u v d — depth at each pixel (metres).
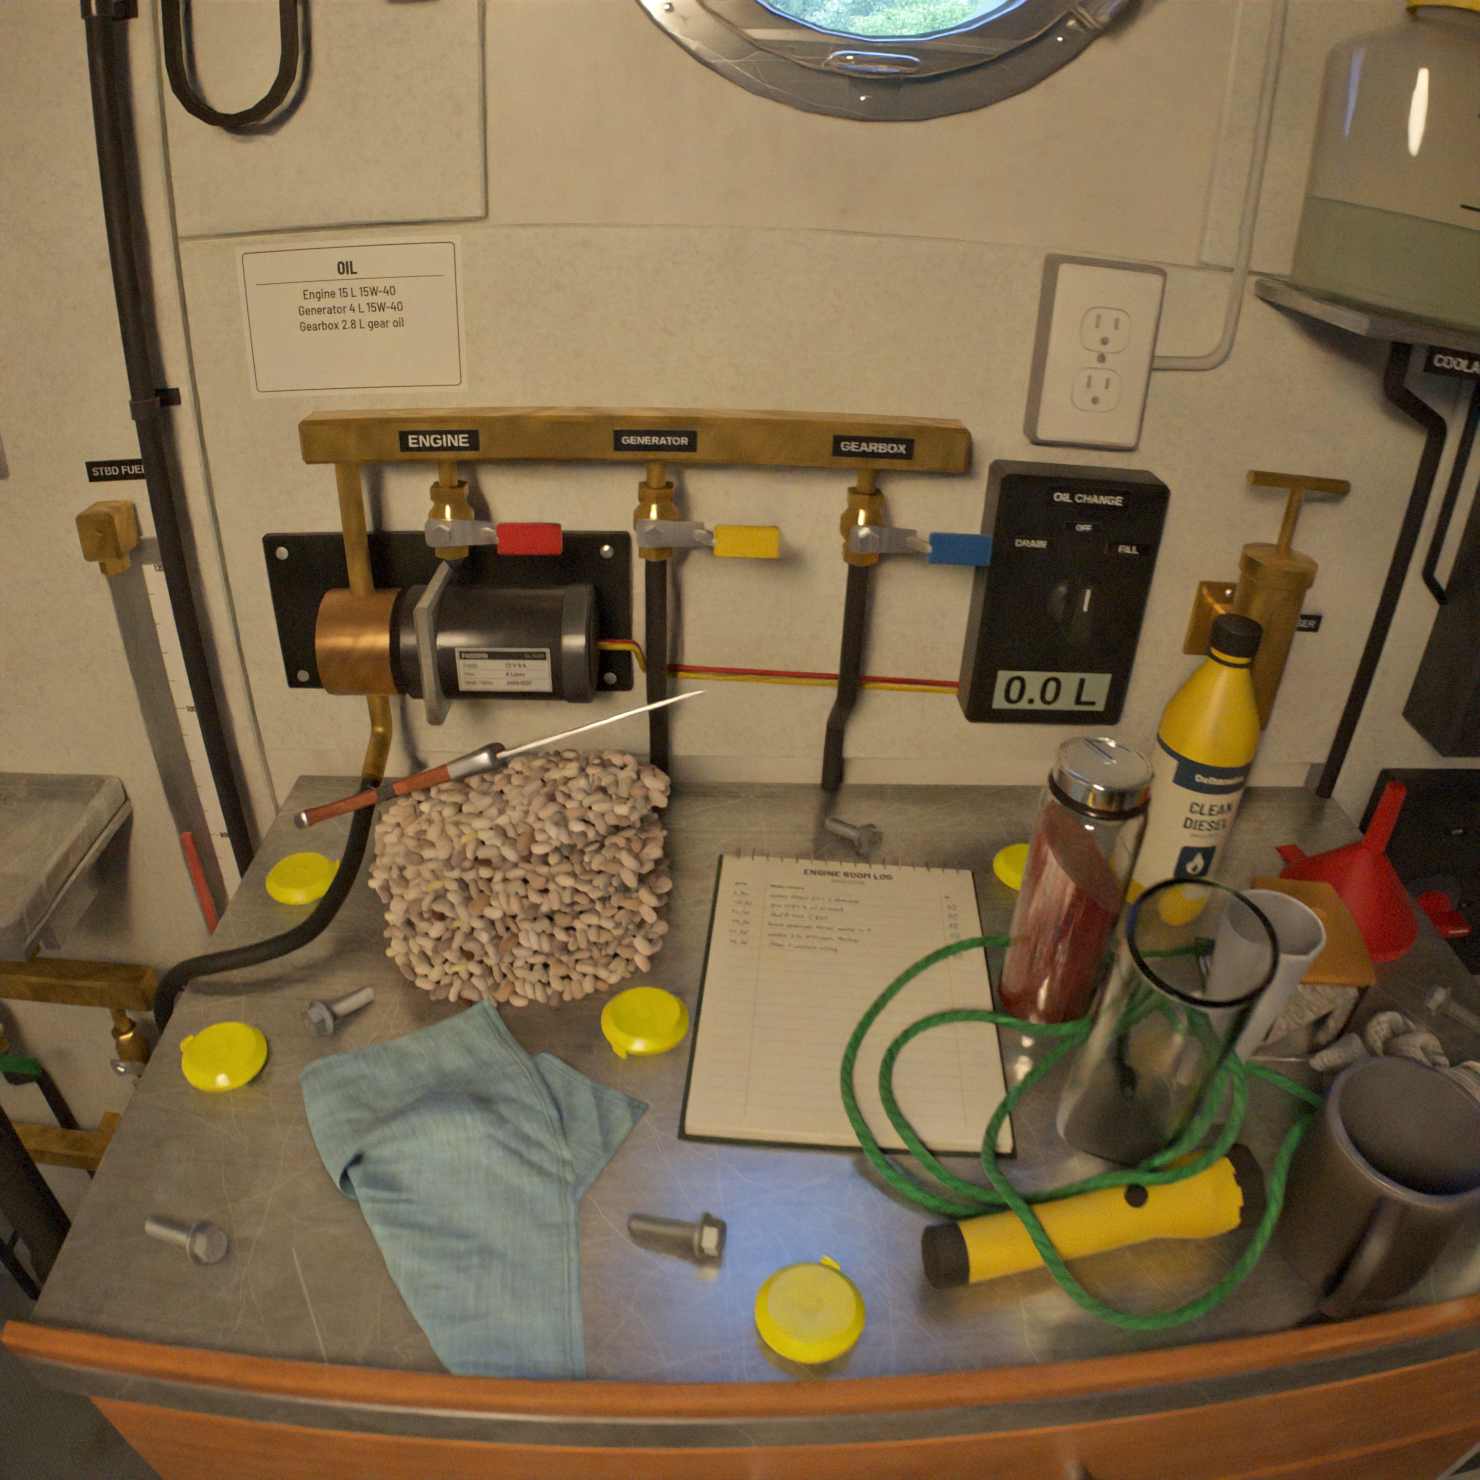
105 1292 0.411
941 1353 0.424
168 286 0.593
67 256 0.575
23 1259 1.202
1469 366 0.515
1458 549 0.724
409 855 0.549
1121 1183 0.468
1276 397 0.666
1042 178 0.600
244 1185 0.474
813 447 0.613
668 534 0.626
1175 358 0.642
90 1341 0.376
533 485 0.682
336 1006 0.569
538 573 0.704
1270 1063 0.574
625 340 0.635
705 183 0.597
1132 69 0.563
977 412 0.669
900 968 0.627
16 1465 1.003
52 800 0.775
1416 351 0.647
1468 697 0.720
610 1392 0.390
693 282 0.618
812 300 0.627
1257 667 0.681
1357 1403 0.456
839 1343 0.418
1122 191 0.604
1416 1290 0.439
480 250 0.600
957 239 0.617
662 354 0.641
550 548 0.614
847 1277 0.448
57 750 0.768
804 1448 0.421
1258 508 0.709
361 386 0.638
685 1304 0.442
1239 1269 0.442
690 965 0.635
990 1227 0.449
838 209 0.608
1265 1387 0.422
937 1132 0.522
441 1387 0.384
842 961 0.630
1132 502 0.663
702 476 0.685
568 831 0.568
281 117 0.546
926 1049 0.571
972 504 0.702
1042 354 0.632
